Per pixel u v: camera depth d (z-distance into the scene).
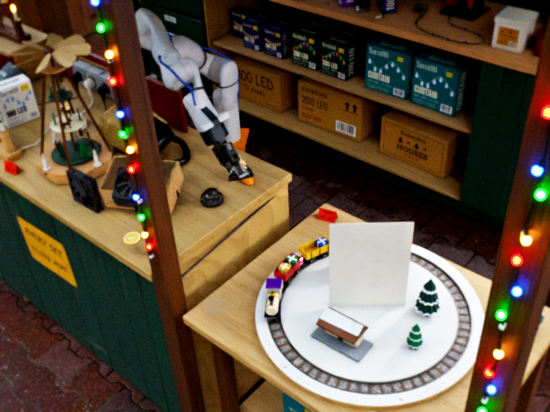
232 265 2.178
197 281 2.064
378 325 1.803
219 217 2.068
